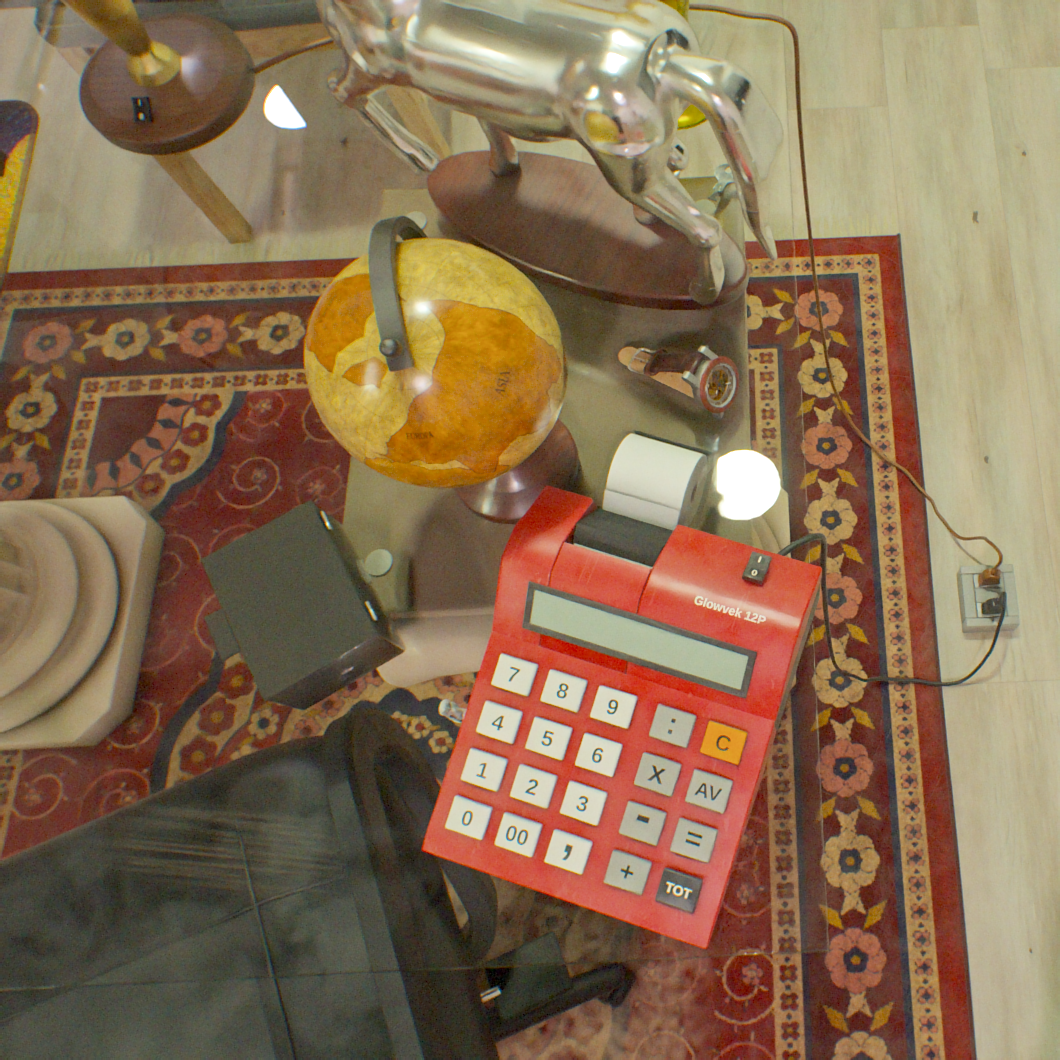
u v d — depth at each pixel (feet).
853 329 5.487
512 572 2.123
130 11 2.683
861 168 5.879
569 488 2.502
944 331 5.500
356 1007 2.764
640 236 2.695
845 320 5.507
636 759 2.128
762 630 2.056
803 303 5.546
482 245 2.709
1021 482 5.190
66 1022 2.734
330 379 1.813
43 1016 2.739
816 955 4.409
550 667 2.164
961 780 4.679
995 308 5.547
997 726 4.763
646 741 2.130
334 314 1.809
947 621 4.940
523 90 2.040
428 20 2.024
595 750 2.121
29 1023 2.734
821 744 4.722
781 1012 4.332
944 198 5.801
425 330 1.779
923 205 5.786
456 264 1.856
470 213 2.725
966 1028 4.305
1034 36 6.209
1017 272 5.625
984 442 5.269
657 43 1.980
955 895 4.488
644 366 2.623
